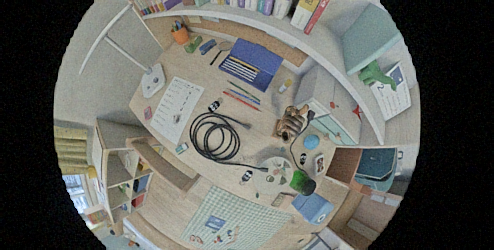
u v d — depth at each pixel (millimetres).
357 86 120
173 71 425
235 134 374
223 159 353
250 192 344
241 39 385
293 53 331
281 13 126
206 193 988
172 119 387
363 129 222
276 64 384
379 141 113
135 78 635
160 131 378
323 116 284
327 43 136
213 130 375
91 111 261
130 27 296
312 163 359
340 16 89
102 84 314
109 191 352
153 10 158
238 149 364
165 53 449
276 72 423
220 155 368
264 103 399
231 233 868
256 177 320
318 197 232
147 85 392
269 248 774
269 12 131
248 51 396
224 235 858
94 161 243
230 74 416
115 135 457
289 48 321
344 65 127
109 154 508
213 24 371
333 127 281
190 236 823
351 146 263
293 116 241
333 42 139
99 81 275
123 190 522
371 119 116
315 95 255
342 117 245
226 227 891
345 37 120
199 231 859
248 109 395
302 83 385
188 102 398
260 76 414
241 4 138
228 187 347
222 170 358
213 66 426
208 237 839
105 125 400
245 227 892
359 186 299
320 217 169
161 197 946
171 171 413
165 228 821
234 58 421
